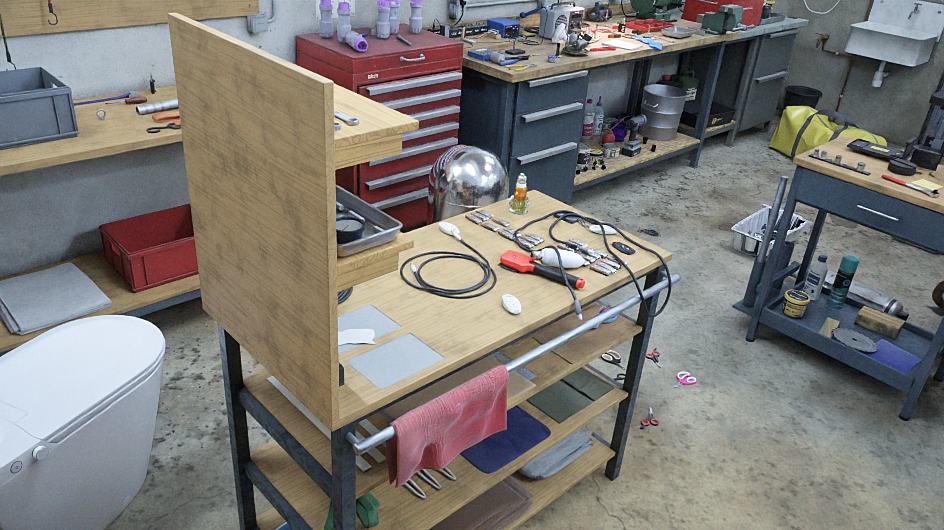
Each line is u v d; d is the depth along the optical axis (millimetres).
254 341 1524
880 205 2652
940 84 5388
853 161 2827
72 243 3002
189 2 2930
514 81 3384
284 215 1268
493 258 1957
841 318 3150
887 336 3042
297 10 3277
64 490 1908
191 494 2267
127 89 2912
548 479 2261
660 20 4720
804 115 5227
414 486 1874
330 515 1731
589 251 1989
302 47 3283
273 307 1408
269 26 3216
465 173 3052
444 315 1703
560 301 1792
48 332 2167
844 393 2941
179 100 1457
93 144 2422
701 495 2411
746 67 5187
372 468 1598
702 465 2532
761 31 4977
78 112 2674
